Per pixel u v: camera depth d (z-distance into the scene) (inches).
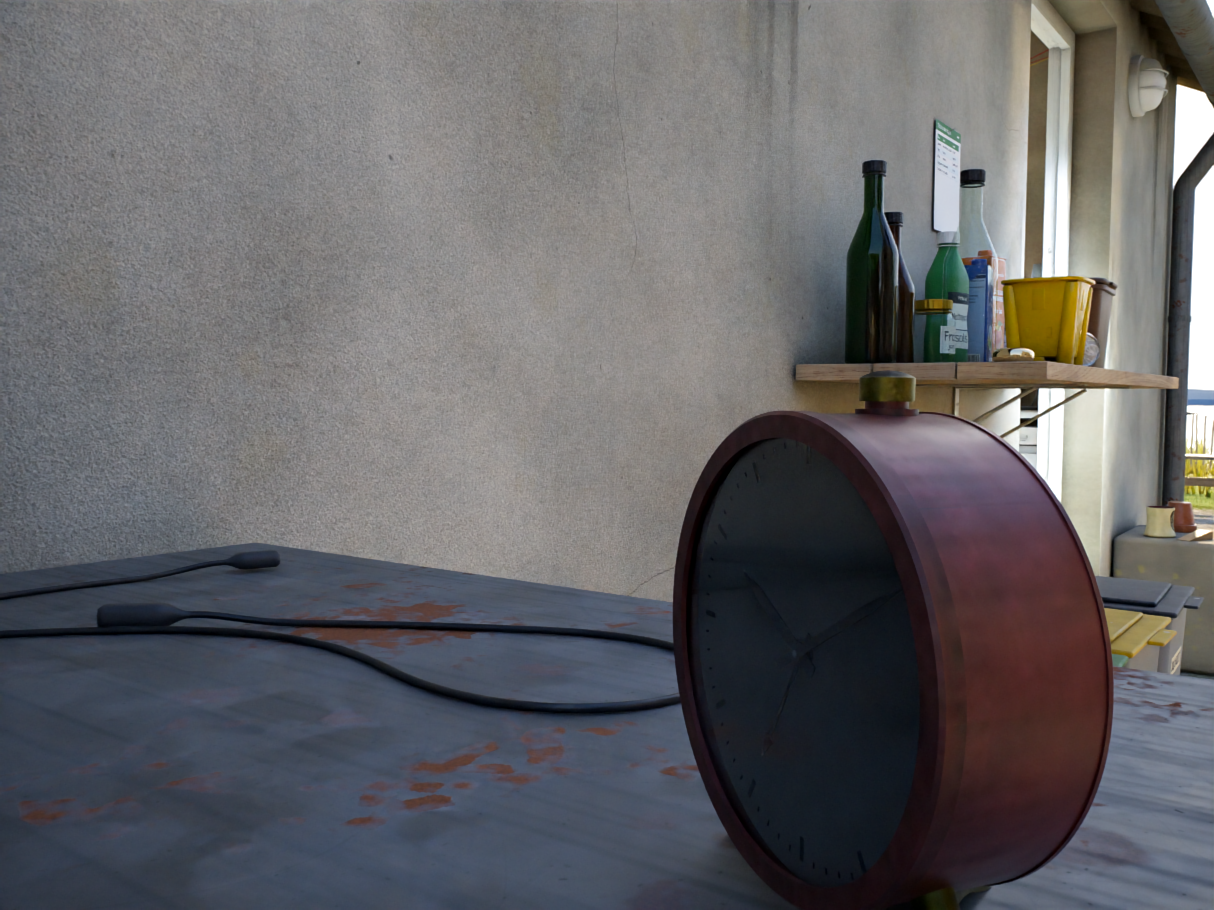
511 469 42.07
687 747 12.91
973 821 7.04
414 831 10.36
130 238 28.92
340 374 34.95
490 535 41.21
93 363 28.22
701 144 52.78
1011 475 7.76
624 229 47.71
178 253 30.09
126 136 28.72
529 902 8.92
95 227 28.12
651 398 50.00
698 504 9.79
